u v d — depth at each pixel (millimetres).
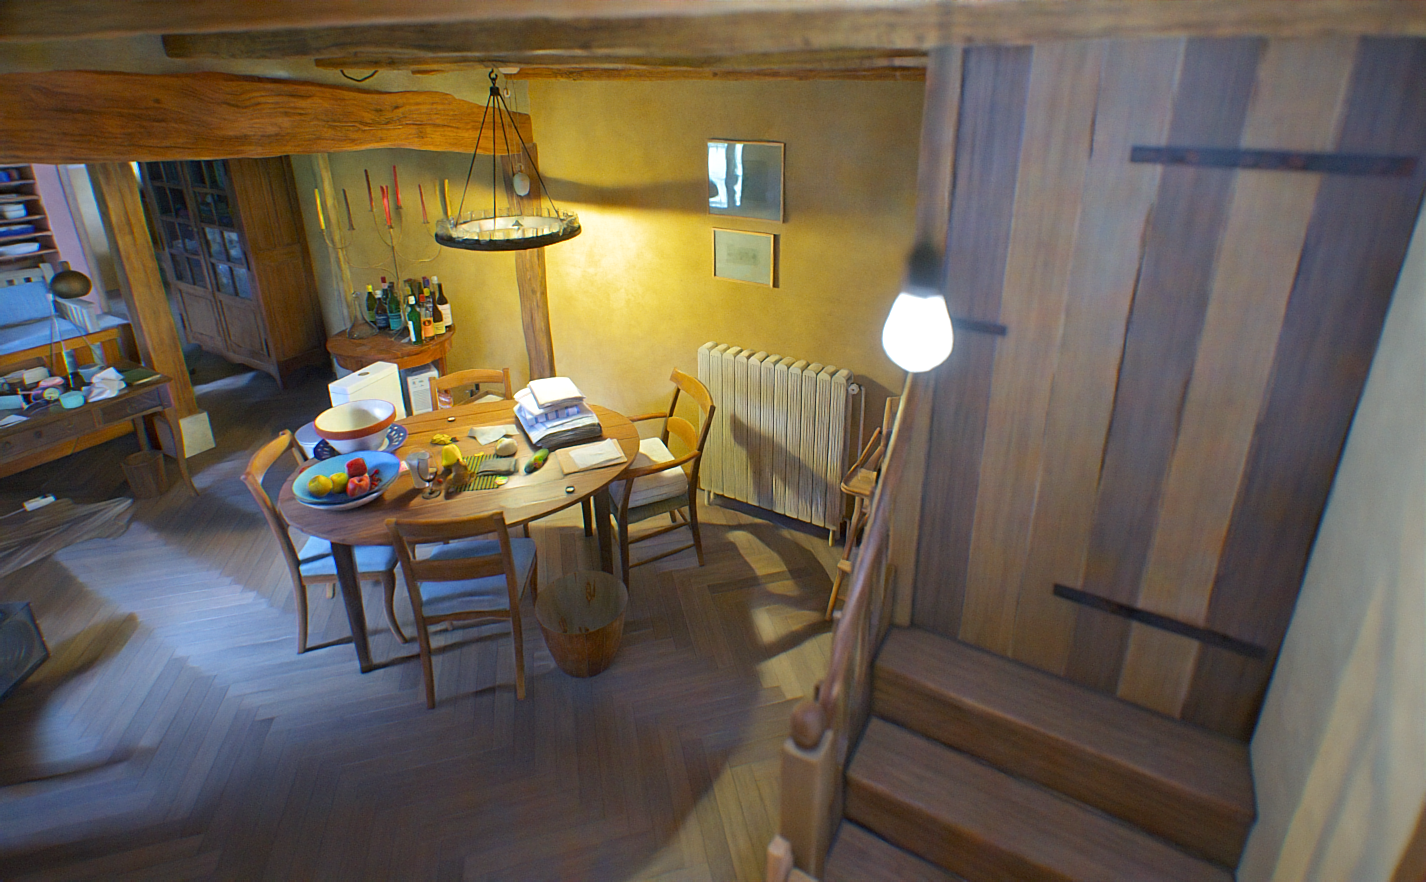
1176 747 1794
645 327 4296
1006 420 1859
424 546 3918
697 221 3891
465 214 4791
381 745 2762
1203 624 1766
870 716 2134
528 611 3446
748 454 4008
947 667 2035
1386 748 1091
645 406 4486
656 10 1142
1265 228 1469
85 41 2607
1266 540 1638
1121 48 1502
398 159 4966
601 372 4591
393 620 3201
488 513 2639
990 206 1724
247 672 3099
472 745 2761
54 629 3339
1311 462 1549
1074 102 1573
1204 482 1667
